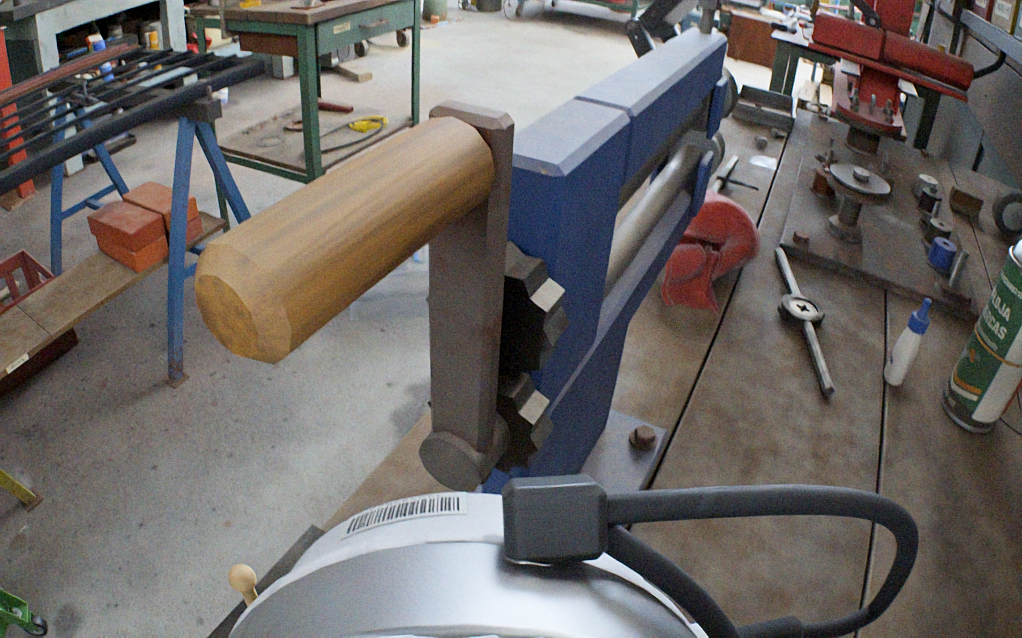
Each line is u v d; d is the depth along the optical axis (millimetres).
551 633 58
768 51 5001
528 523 72
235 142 2054
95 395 1643
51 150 1113
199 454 1520
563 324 216
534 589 66
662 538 397
